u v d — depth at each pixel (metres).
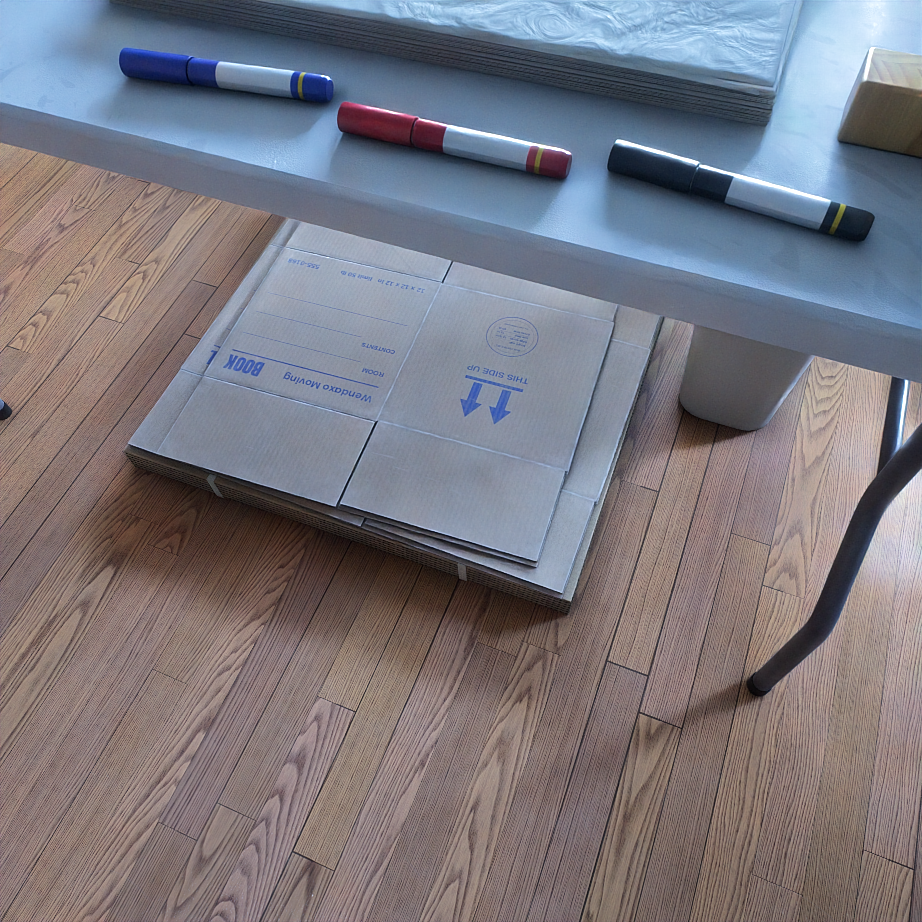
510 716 1.007
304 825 0.950
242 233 1.493
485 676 1.035
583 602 1.082
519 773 0.970
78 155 0.505
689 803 0.945
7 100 0.500
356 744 0.997
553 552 1.061
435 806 0.955
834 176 0.431
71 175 1.604
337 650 1.061
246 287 1.340
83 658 1.071
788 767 0.961
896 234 0.406
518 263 0.432
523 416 1.169
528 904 0.897
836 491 1.155
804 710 0.995
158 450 1.166
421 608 1.088
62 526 1.179
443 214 0.429
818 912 0.881
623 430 1.167
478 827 0.941
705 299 0.402
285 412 1.191
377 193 0.439
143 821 0.960
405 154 0.456
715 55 0.456
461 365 1.223
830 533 1.120
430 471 1.126
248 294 1.331
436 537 1.077
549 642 1.055
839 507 1.141
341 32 0.505
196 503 1.190
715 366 1.104
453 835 0.937
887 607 1.060
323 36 0.513
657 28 0.472
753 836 0.923
